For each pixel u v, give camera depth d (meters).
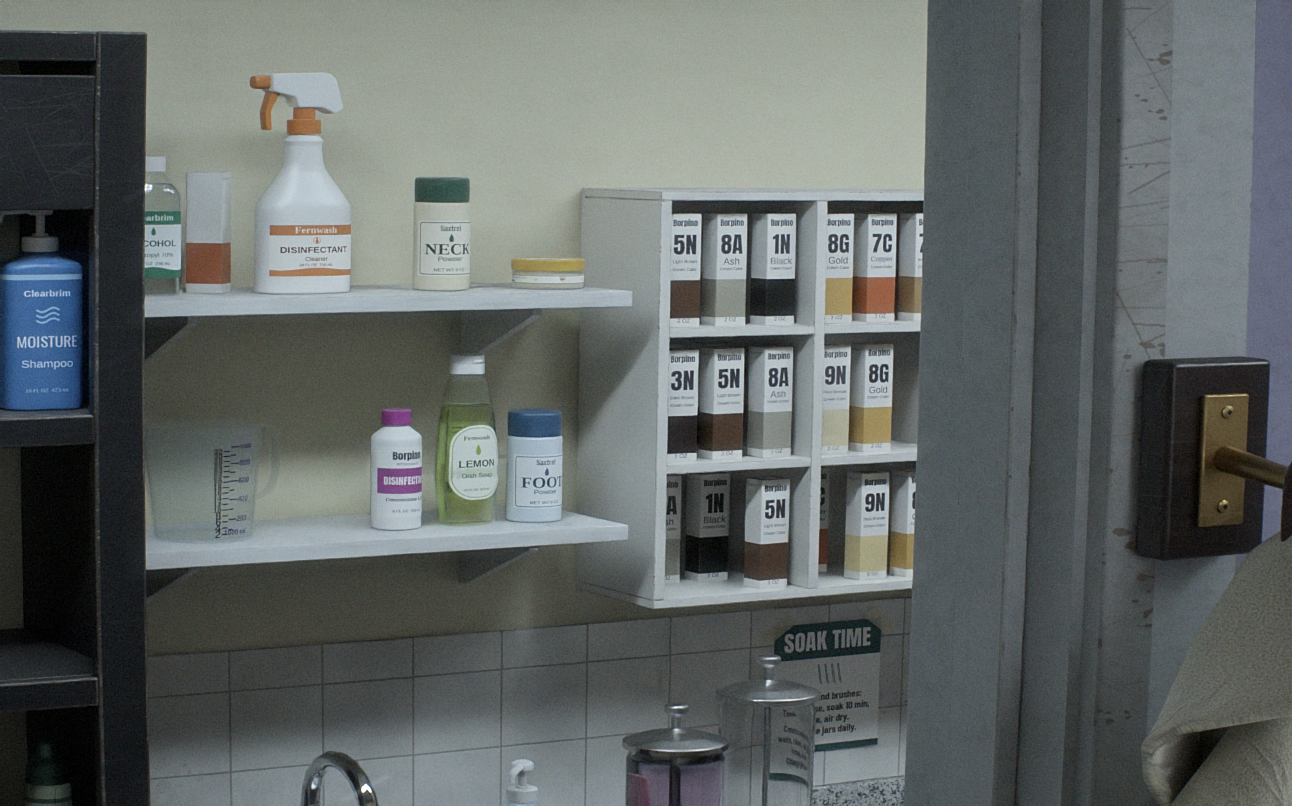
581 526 3.180
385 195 3.234
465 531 3.127
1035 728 1.153
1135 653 1.131
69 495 2.934
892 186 3.564
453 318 3.292
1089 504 1.129
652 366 3.237
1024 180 1.132
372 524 3.136
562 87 3.327
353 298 3.006
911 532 3.447
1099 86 1.111
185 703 3.172
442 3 3.242
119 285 2.774
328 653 3.251
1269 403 1.171
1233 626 1.061
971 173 1.154
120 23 3.059
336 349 3.226
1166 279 1.115
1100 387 1.121
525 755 3.389
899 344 3.525
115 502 2.796
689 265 3.258
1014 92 1.129
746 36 3.439
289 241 3.018
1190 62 1.110
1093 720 1.132
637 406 3.267
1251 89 1.127
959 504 1.171
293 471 3.216
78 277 2.808
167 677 3.158
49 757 2.861
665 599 3.268
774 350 3.325
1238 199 1.129
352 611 3.270
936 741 1.209
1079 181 1.116
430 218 3.110
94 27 3.046
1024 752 1.159
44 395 2.802
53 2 3.020
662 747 3.155
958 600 1.174
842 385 3.376
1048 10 1.126
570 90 3.333
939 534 1.202
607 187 3.370
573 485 3.391
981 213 1.150
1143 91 1.104
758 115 3.459
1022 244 1.135
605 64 3.351
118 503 2.797
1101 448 1.122
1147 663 1.133
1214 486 1.111
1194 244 1.120
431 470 3.299
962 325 1.182
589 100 3.346
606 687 3.433
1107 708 1.131
